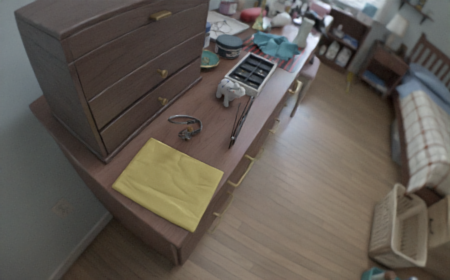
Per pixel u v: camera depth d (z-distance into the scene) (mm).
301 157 1572
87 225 859
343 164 1615
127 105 325
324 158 1613
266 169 1446
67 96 250
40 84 303
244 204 1259
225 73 568
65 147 340
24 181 451
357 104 2240
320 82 2334
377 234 1171
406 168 1410
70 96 243
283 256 1096
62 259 751
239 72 571
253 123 470
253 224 1189
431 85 1803
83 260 858
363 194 1464
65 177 616
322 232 1223
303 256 1110
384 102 2470
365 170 1624
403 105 1814
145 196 319
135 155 365
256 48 695
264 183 1375
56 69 215
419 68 1957
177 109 452
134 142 381
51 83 260
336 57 2766
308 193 1387
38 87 394
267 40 710
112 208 654
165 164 362
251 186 1344
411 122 1542
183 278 935
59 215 644
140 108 363
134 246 979
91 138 305
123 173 334
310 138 1719
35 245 559
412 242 1157
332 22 2484
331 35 2372
